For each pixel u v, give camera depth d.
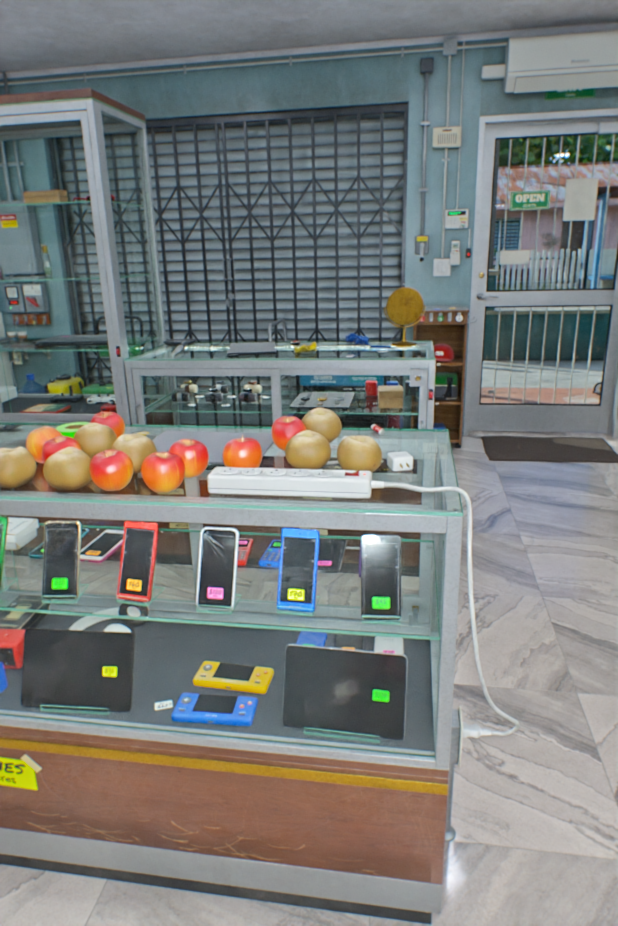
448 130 4.157
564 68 3.813
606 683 2.073
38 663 1.377
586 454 4.284
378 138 4.473
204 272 4.813
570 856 1.492
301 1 3.392
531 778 1.714
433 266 4.470
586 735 1.857
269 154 4.479
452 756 1.450
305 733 1.280
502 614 2.478
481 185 4.264
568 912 1.366
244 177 4.698
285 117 4.376
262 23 3.704
